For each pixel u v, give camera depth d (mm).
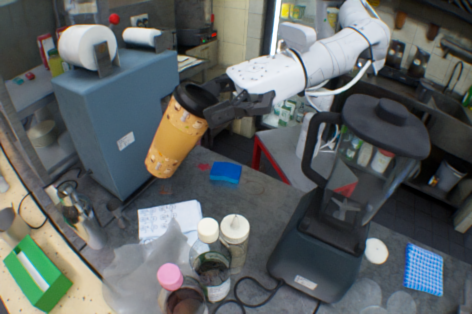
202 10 1585
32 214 661
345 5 444
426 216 1765
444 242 1552
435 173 1904
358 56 393
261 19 1671
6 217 564
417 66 1553
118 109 565
